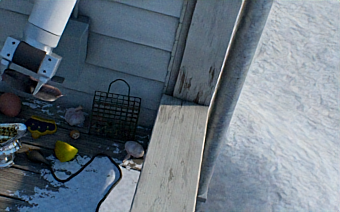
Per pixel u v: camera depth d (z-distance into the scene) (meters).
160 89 1.467
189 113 1.399
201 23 1.291
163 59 1.405
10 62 1.117
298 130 2.384
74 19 1.330
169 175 1.203
